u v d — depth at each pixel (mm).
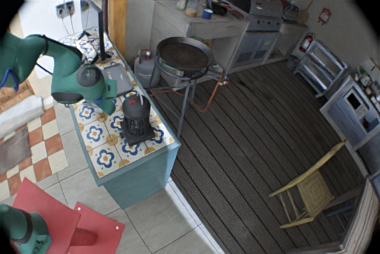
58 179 1346
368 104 1840
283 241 1464
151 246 1269
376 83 1861
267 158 1938
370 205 990
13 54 201
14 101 1457
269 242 1444
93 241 1117
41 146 1443
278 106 2444
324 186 1360
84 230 1045
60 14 1100
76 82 423
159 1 1584
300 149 2130
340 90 2222
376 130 1817
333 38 2349
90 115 838
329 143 2340
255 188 1722
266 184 1768
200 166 1732
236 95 2350
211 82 2376
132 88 963
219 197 1608
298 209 1677
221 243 1385
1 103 1299
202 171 1710
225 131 2006
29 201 521
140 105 670
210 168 1742
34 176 1276
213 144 1888
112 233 1240
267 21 2012
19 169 1247
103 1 1213
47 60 1420
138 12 1694
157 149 827
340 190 1924
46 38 315
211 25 1589
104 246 1164
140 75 1886
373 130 1869
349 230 839
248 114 2216
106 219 1288
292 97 2661
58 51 388
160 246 1284
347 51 2222
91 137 782
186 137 1864
